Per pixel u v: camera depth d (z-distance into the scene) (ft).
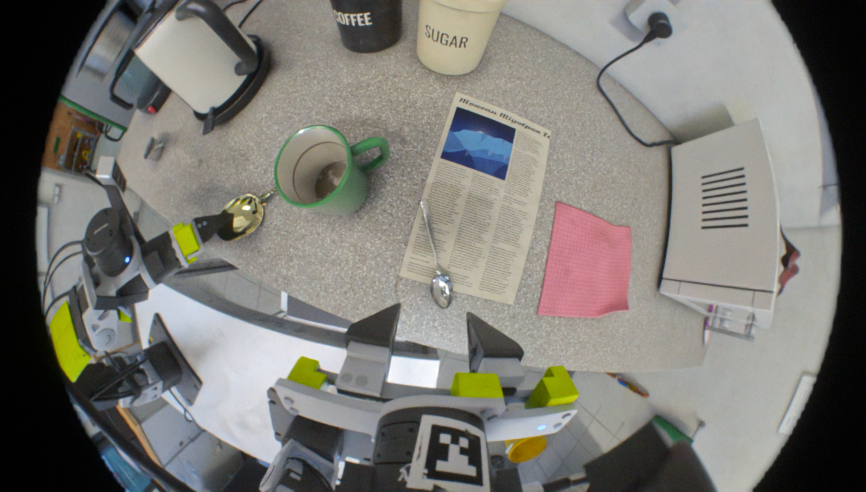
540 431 0.299
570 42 1.035
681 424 1.242
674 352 1.144
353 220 0.883
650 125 1.143
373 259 0.889
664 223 1.119
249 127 0.824
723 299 0.553
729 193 0.604
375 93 0.907
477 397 0.271
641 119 1.128
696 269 0.793
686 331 1.172
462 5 0.531
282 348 0.801
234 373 0.749
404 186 0.912
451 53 0.794
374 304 0.883
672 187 1.092
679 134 1.144
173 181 0.739
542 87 1.016
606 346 1.023
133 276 0.293
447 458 0.180
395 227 0.903
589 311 0.994
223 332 0.755
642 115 1.134
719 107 0.632
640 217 1.079
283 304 3.092
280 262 0.837
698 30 0.348
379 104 0.908
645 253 1.079
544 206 0.986
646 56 0.786
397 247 0.902
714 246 0.691
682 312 1.154
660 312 1.101
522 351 0.383
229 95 0.701
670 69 0.736
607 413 2.648
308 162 0.723
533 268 0.970
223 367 0.740
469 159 0.946
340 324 2.894
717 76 0.473
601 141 1.053
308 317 2.837
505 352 0.378
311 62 0.869
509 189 0.964
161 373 0.483
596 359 1.013
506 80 0.989
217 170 0.795
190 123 0.757
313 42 0.870
